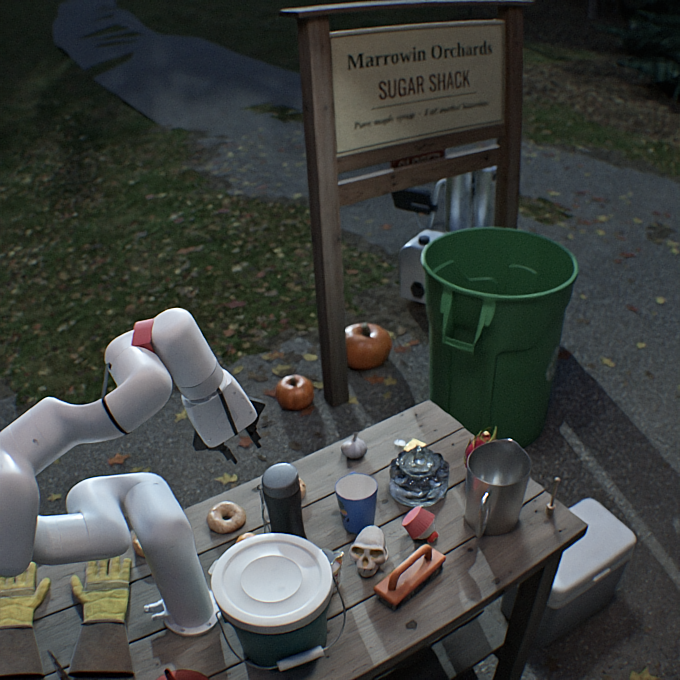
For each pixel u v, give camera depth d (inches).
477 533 52.74
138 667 45.12
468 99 111.14
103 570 52.91
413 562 49.87
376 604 50.18
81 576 52.90
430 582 51.69
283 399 121.40
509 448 56.35
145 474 46.48
